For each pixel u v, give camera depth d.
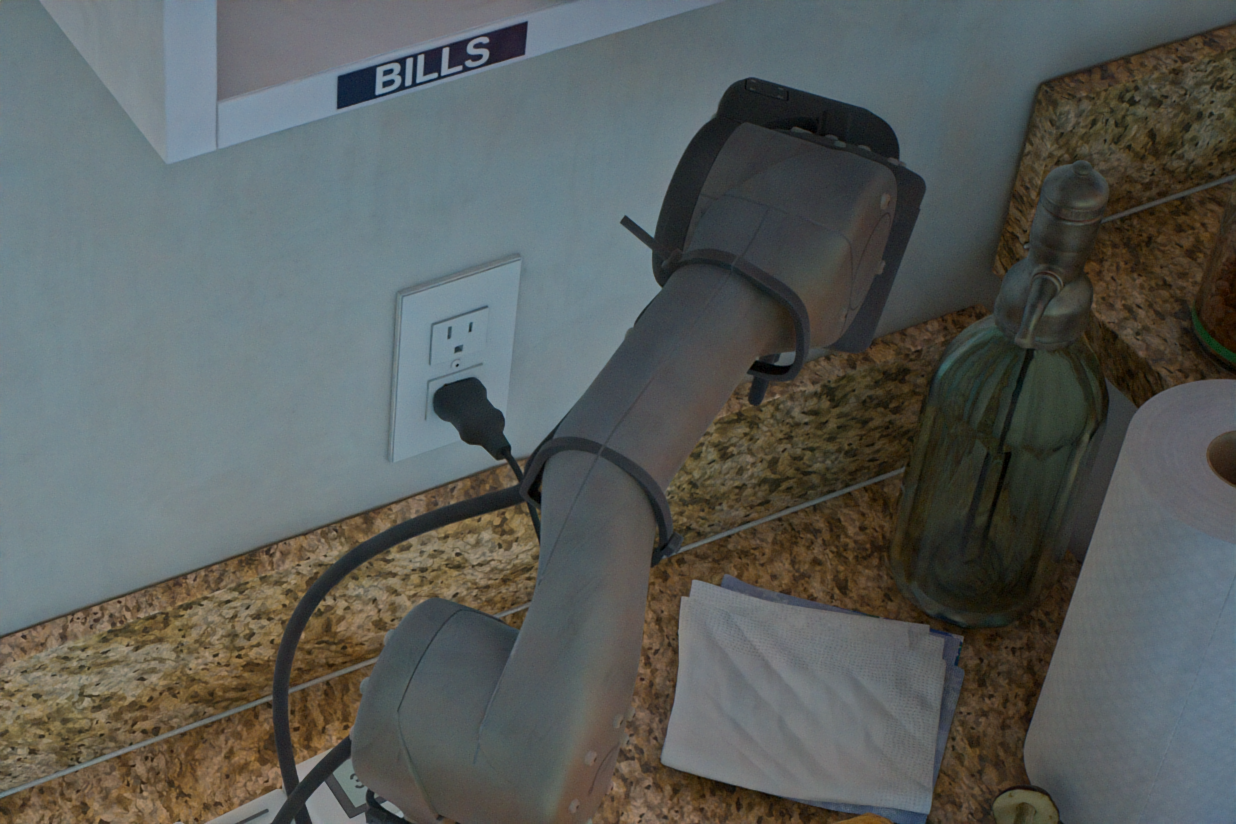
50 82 1.183
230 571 1.445
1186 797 1.389
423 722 0.840
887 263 0.990
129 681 1.455
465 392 1.419
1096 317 1.491
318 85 0.847
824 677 1.507
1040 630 1.540
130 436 1.358
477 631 0.850
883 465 1.621
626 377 0.864
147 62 0.828
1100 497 1.561
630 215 1.404
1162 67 1.477
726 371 0.882
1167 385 1.453
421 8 0.867
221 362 1.349
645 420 0.851
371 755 0.853
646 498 0.843
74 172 1.224
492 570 1.526
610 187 1.383
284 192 1.288
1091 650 1.367
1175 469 1.294
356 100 0.857
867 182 0.911
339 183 1.299
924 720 1.485
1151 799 1.395
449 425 1.451
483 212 1.356
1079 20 1.450
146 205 1.256
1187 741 1.358
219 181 1.265
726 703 1.493
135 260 1.277
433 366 1.412
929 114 1.450
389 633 0.858
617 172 1.377
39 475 1.349
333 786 1.395
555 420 1.493
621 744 0.865
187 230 1.278
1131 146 1.510
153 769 1.485
